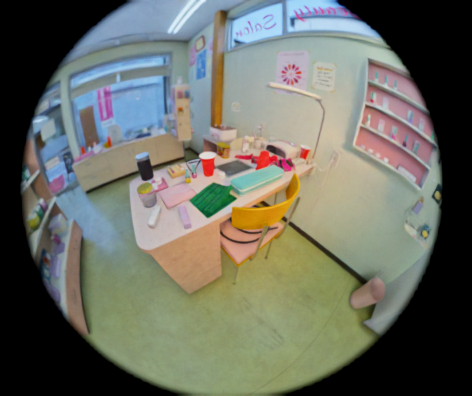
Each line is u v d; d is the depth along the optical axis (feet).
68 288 1.016
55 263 1.049
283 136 3.626
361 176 2.164
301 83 2.505
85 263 2.310
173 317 2.011
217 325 1.998
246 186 1.797
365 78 1.244
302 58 2.103
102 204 4.643
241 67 3.668
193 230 1.392
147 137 6.357
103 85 4.023
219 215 1.589
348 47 1.097
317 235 3.616
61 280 0.957
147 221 1.416
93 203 4.589
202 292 2.652
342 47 1.205
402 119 0.857
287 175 2.445
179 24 3.056
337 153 2.469
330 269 2.975
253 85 3.675
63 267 1.260
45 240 1.203
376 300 1.278
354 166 2.256
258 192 1.983
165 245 1.230
